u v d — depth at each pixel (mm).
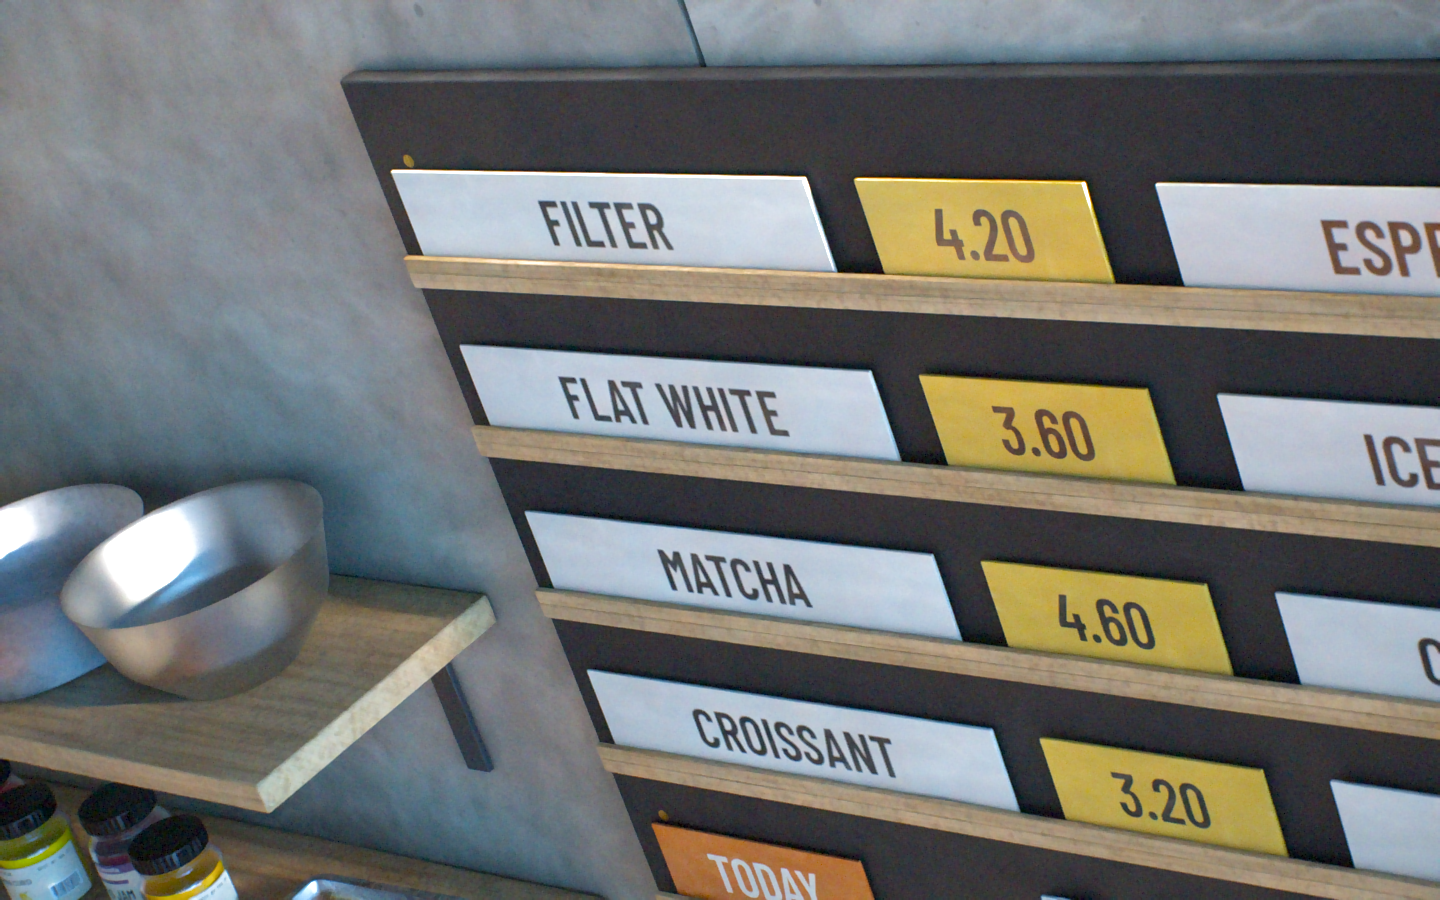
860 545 2318
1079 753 2282
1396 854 2148
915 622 2315
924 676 2349
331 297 2572
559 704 2666
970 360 2160
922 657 2320
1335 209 1911
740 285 2237
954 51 2058
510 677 2687
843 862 2505
